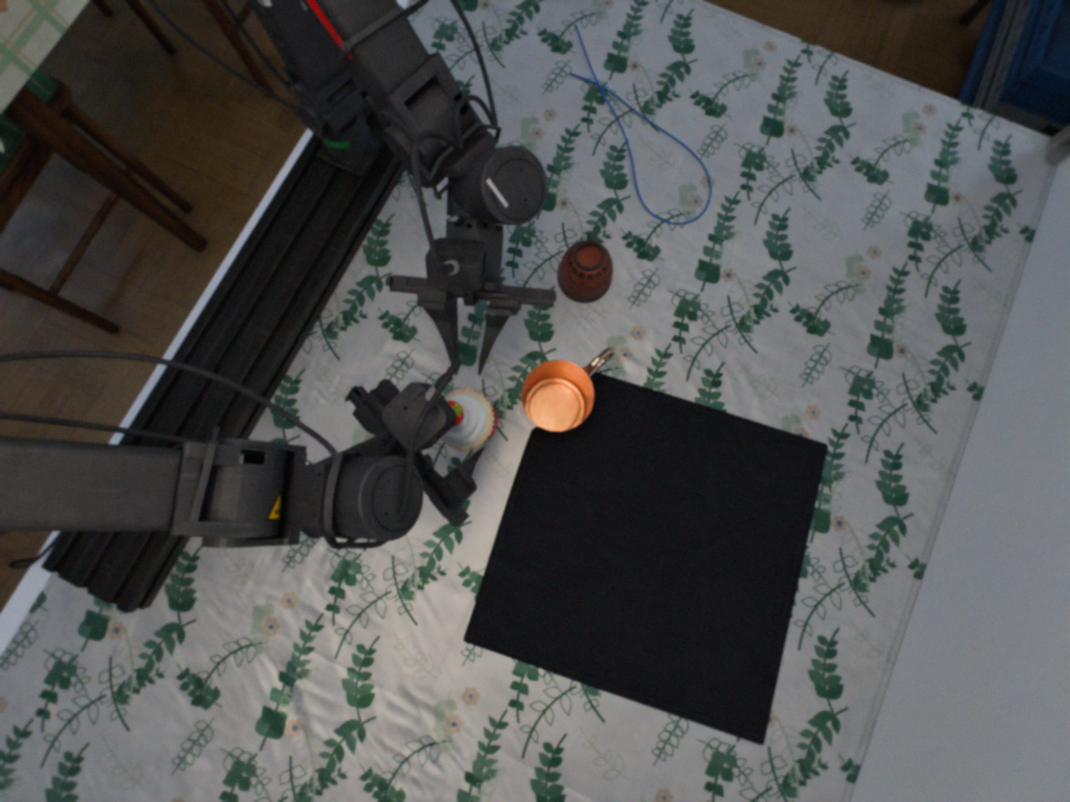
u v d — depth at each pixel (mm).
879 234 743
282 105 1631
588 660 638
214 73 1652
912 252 738
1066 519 516
